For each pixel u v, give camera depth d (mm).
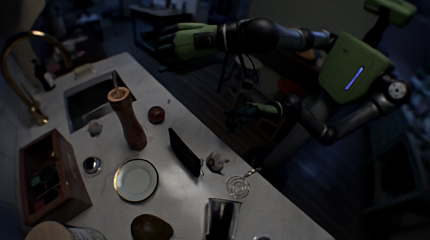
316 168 1532
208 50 277
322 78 630
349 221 1108
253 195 381
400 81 315
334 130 547
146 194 322
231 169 425
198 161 325
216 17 5160
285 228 325
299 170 1484
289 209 362
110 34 3247
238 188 389
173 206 329
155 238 222
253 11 1447
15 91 250
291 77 1560
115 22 4107
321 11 987
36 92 459
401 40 1845
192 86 2128
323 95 681
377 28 346
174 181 372
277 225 330
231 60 2952
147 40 2684
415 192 697
